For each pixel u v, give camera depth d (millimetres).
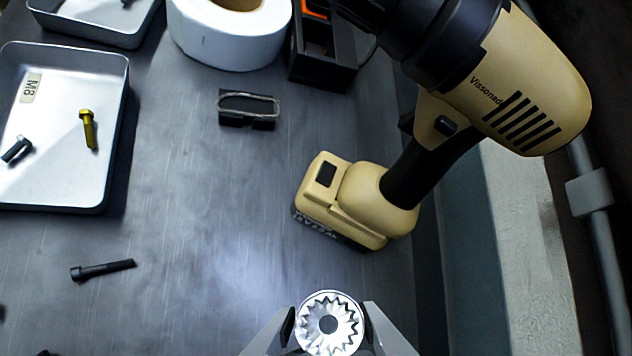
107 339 243
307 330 124
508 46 123
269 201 326
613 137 194
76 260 249
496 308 282
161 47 328
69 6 299
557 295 229
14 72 258
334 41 362
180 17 296
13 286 227
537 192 254
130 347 248
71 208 237
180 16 295
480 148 320
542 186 249
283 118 360
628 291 169
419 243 364
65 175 260
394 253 367
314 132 371
